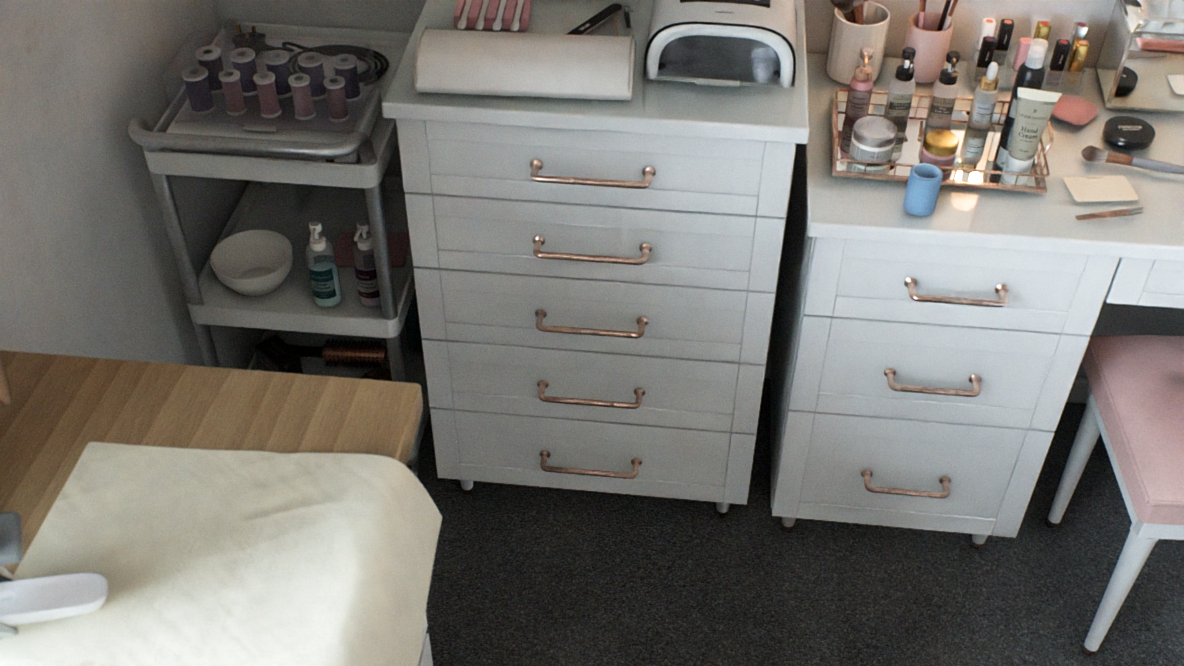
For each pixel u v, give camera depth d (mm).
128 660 1033
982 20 1957
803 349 1902
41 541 1126
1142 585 2186
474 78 1683
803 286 1873
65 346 1731
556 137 1719
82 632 1054
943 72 1827
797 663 2067
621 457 2147
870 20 1990
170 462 1198
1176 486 1768
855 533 2271
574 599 2162
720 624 2124
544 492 2344
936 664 2066
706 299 1883
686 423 2068
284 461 1198
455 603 2157
